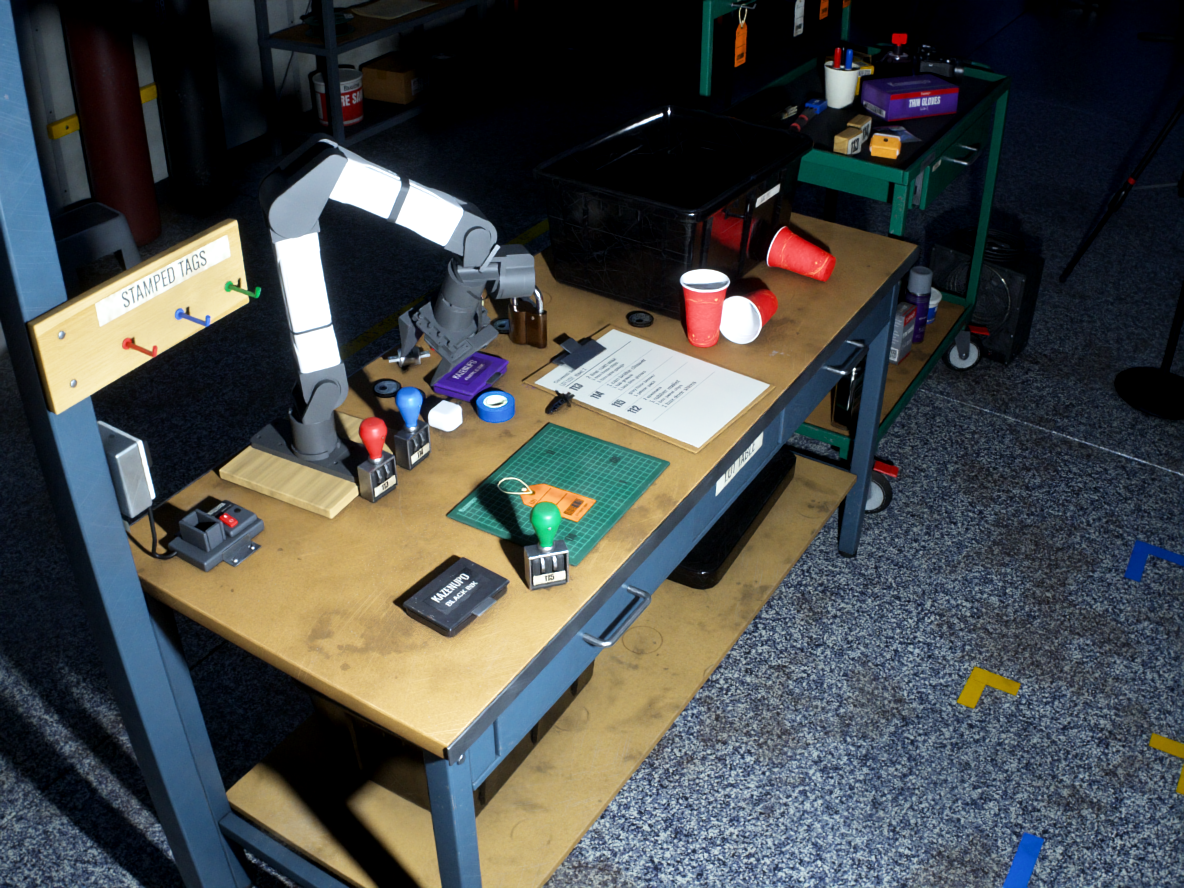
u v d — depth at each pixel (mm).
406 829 1811
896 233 2395
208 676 2394
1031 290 3340
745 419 1786
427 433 1689
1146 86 5902
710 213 1895
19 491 2916
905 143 2517
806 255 2141
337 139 4592
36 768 2168
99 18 3635
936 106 2664
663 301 2024
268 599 1456
